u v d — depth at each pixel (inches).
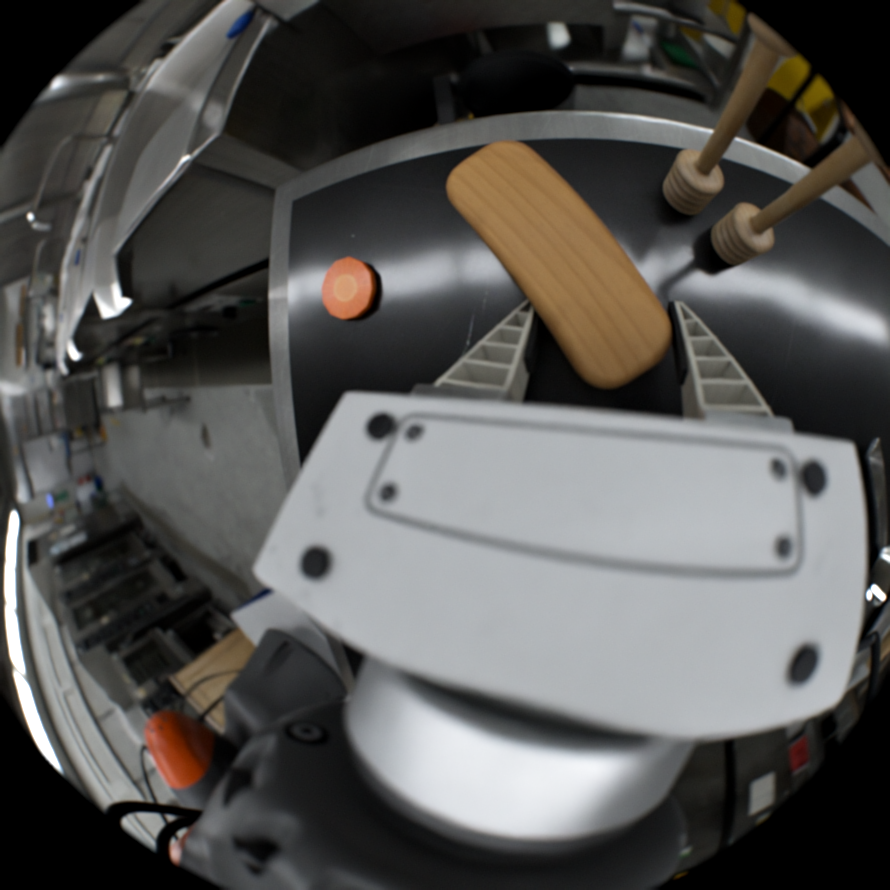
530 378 5.12
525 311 4.25
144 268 12.42
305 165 8.21
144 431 90.50
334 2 4.38
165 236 9.80
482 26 7.01
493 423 2.12
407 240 5.34
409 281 5.50
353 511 2.11
